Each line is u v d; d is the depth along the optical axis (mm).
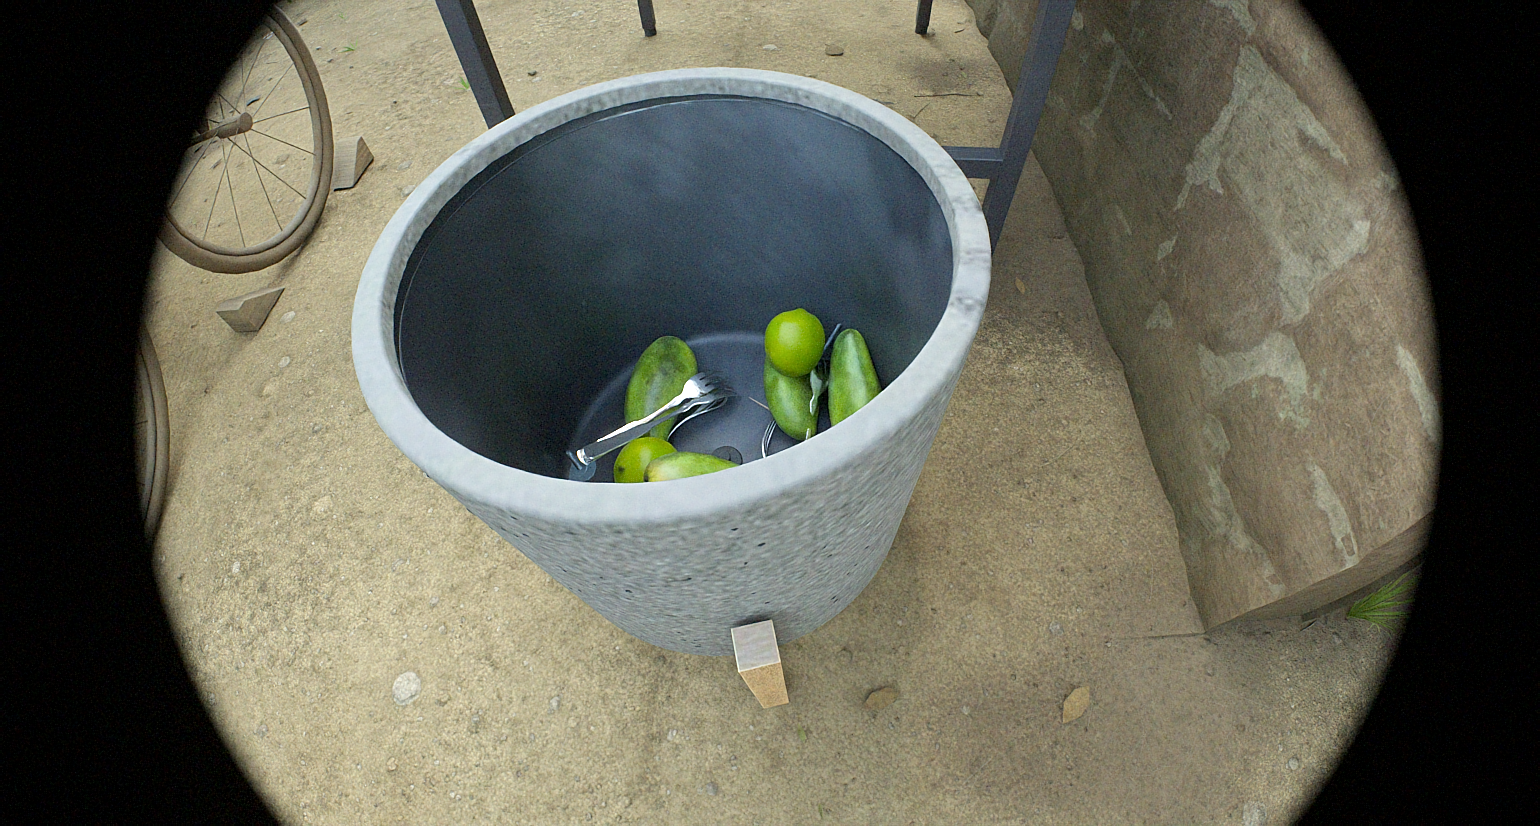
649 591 336
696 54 1527
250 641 691
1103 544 748
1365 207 436
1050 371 908
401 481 827
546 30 1673
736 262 621
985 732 636
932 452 838
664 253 598
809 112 451
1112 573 728
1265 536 571
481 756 628
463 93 1476
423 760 622
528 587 739
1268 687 637
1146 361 819
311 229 1148
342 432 878
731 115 476
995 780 607
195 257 851
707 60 1502
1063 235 1074
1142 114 803
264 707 644
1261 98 557
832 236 539
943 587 731
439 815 590
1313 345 510
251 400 916
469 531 785
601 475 620
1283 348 564
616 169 502
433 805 596
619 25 1664
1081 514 775
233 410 905
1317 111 474
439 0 665
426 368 368
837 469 257
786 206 542
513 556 763
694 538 265
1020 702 653
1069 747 622
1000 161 860
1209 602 658
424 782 609
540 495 249
